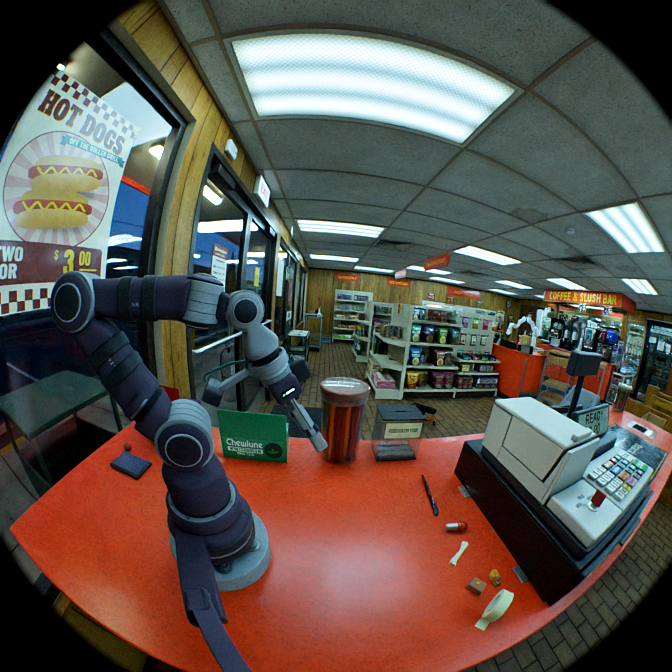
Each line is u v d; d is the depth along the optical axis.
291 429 2.296
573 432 0.263
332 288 7.609
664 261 0.734
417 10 0.189
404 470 0.549
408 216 2.301
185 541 0.177
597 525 0.131
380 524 0.374
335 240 3.739
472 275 5.260
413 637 0.137
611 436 0.304
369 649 0.124
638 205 0.518
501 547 0.271
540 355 2.931
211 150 0.801
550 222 1.466
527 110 0.487
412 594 0.215
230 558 0.205
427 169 1.307
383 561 0.286
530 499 0.268
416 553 0.298
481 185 1.325
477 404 3.199
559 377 4.106
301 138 1.079
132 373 0.169
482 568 0.237
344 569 0.269
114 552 0.156
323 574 0.257
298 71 0.537
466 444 0.501
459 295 7.942
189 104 0.494
